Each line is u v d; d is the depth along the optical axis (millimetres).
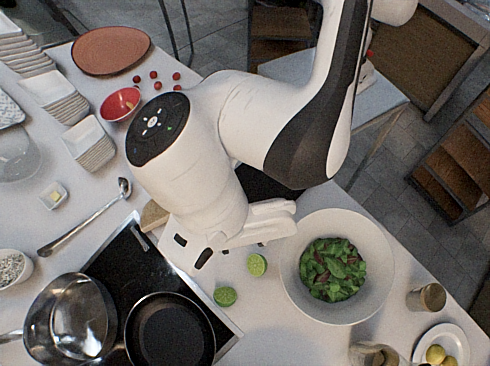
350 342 600
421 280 666
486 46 1264
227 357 556
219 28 2167
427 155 1533
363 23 194
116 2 2144
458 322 645
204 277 601
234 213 301
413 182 1823
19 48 630
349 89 222
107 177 636
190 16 2204
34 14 853
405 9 452
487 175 1398
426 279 668
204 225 282
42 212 577
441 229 1774
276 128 219
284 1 2192
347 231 630
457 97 2295
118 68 749
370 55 692
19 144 626
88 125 572
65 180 614
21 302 506
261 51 1744
